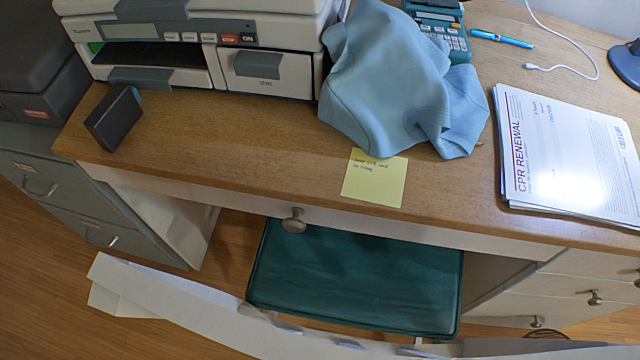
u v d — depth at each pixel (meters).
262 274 0.688
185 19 0.387
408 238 0.531
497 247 0.500
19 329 1.019
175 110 0.527
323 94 0.455
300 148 0.487
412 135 0.485
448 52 0.537
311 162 0.475
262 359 0.201
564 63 0.593
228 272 1.159
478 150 0.483
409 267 0.692
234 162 0.477
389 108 0.476
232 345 0.205
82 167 0.567
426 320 0.639
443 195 0.448
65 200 0.799
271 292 0.670
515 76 0.565
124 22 0.428
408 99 0.457
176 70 0.504
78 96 0.605
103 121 0.447
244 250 1.198
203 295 0.391
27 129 0.616
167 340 1.038
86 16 0.434
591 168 0.454
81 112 0.536
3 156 0.643
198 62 0.497
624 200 0.425
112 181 0.588
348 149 0.485
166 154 0.485
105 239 1.060
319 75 0.467
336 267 0.691
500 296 0.708
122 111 0.477
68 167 0.597
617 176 0.447
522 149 0.471
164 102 0.537
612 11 0.636
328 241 0.721
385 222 0.499
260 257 0.712
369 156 0.478
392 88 0.448
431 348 0.508
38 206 1.283
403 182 0.458
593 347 0.193
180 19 0.387
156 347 1.025
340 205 0.453
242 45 0.464
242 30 0.418
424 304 0.651
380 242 0.722
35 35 0.536
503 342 0.374
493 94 0.531
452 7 0.592
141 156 0.485
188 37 0.435
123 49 0.527
